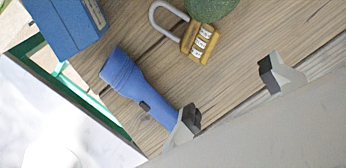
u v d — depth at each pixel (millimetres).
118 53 270
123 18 284
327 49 309
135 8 279
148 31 292
